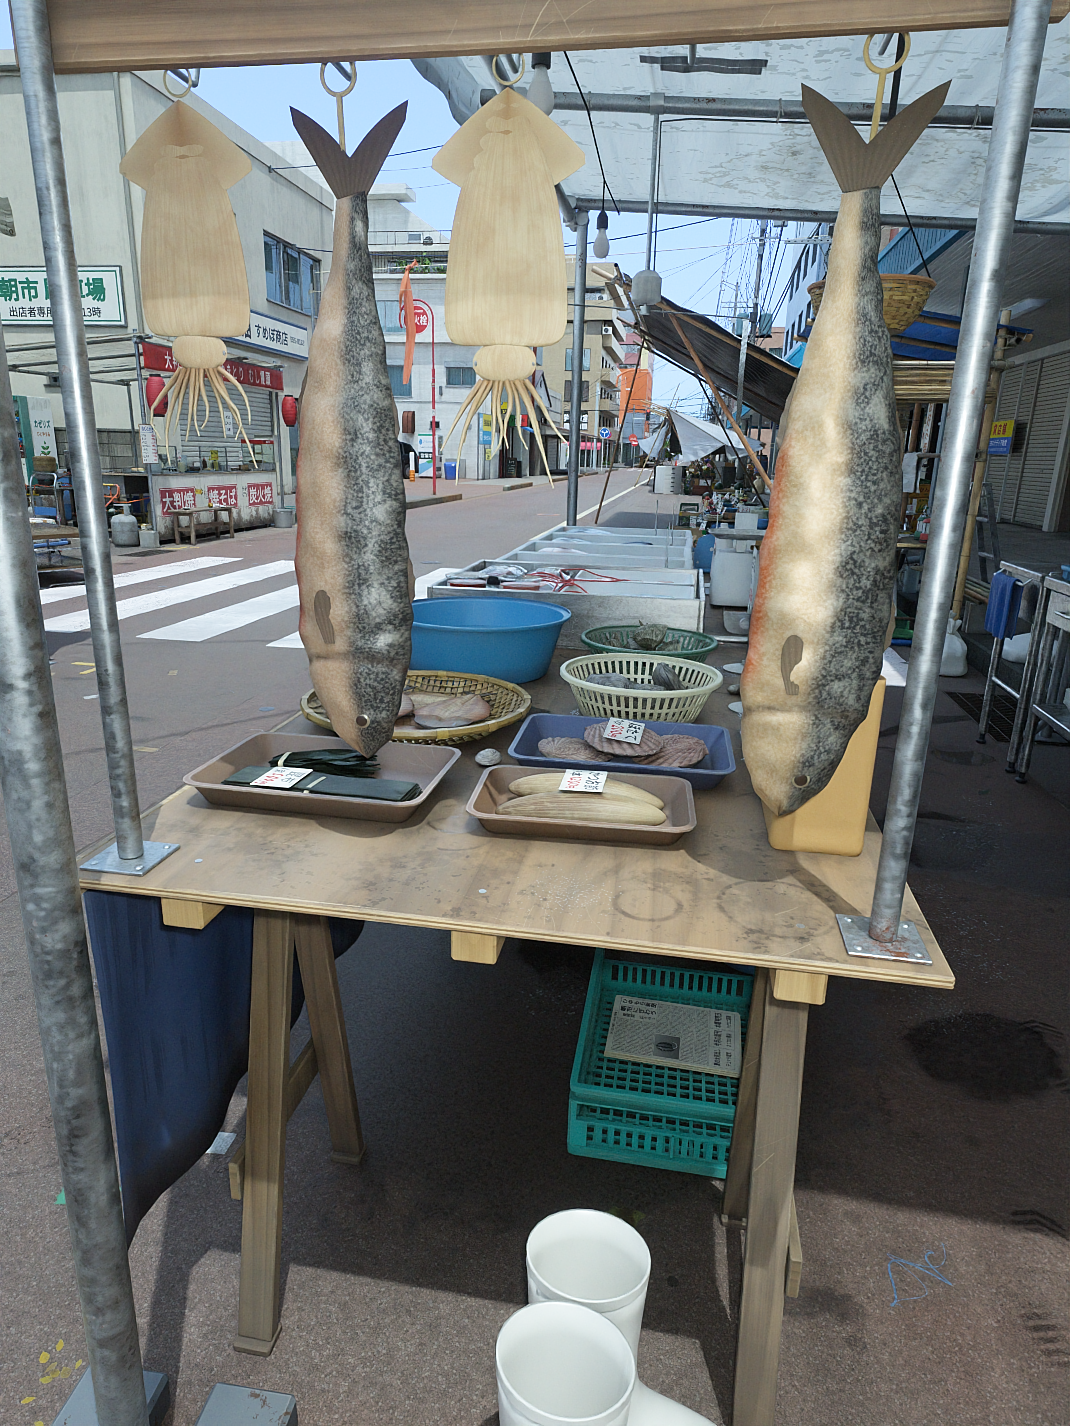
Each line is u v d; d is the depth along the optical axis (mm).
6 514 678
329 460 815
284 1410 1084
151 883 869
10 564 687
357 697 872
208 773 1087
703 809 1084
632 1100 1498
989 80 2223
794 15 630
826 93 2431
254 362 12507
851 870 932
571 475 4046
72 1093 821
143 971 1082
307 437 820
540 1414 829
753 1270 1091
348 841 971
